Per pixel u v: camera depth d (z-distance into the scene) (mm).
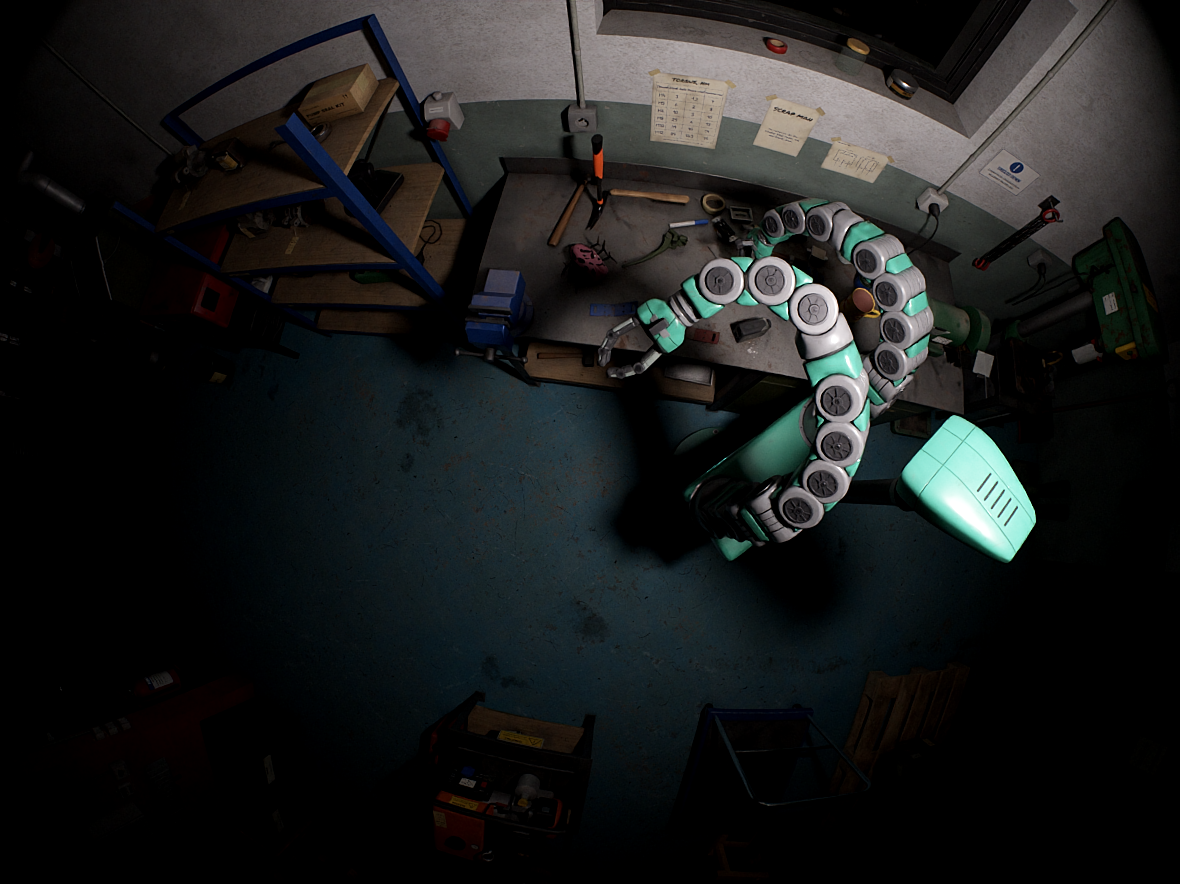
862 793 951
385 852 1707
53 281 1410
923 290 638
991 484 414
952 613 1843
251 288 1489
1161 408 817
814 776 1746
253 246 1257
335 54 712
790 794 1735
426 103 938
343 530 2037
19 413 1509
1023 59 349
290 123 545
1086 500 1416
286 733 1702
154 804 655
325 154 687
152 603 1991
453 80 894
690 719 1848
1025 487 1843
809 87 761
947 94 673
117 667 1887
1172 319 590
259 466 2105
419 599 1977
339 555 2018
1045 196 679
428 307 1593
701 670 1886
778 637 1892
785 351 1189
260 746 1430
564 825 1199
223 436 2145
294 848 1353
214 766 1269
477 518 2026
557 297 1233
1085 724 930
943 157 792
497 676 1912
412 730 1869
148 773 724
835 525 1958
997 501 401
